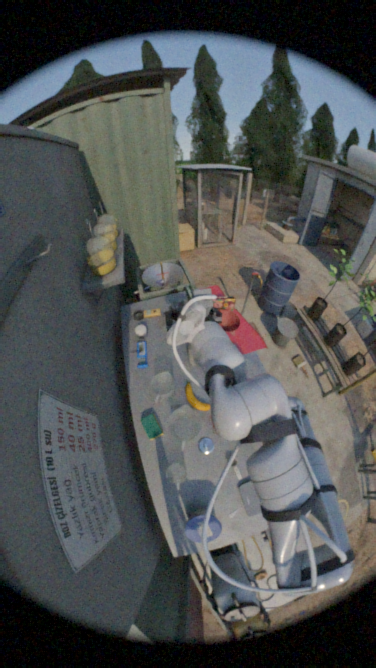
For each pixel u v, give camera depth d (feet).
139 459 2.595
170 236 4.540
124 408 2.858
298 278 5.613
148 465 1.943
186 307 0.910
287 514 0.325
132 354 2.920
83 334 2.006
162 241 4.668
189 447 2.083
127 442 2.388
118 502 1.280
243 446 2.040
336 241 11.899
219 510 1.538
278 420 0.575
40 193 0.998
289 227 10.883
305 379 5.265
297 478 0.401
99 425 1.725
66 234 1.751
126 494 1.543
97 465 1.298
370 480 2.420
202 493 1.704
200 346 0.956
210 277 8.392
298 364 5.511
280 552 0.246
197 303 0.962
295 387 5.146
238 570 0.861
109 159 2.313
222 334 0.973
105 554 0.555
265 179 14.488
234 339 3.009
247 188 9.890
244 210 11.501
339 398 4.666
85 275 2.371
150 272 4.443
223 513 1.505
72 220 1.938
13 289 0.780
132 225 3.995
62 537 0.392
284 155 11.145
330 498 0.410
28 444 0.641
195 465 1.937
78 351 1.767
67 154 1.366
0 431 0.472
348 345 5.856
